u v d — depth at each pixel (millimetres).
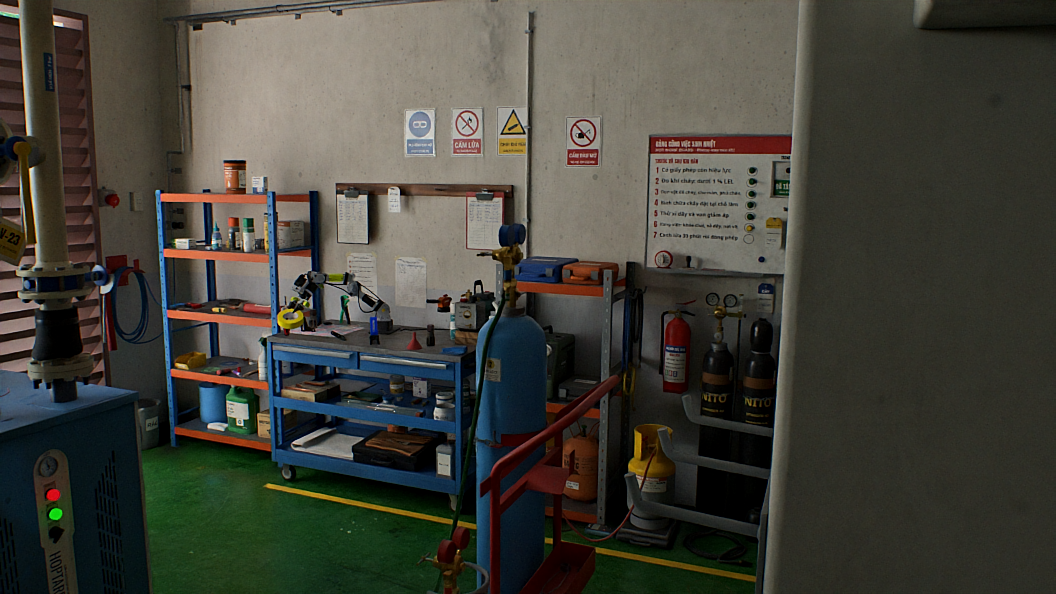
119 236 4880
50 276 2223
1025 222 436
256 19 4732
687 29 3792
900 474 480
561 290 3747
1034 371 444
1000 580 466
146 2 4933
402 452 4110
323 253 4780
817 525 504
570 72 4042
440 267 4488
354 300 4739
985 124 437
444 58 4298
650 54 3876
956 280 454
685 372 3912
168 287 4770
